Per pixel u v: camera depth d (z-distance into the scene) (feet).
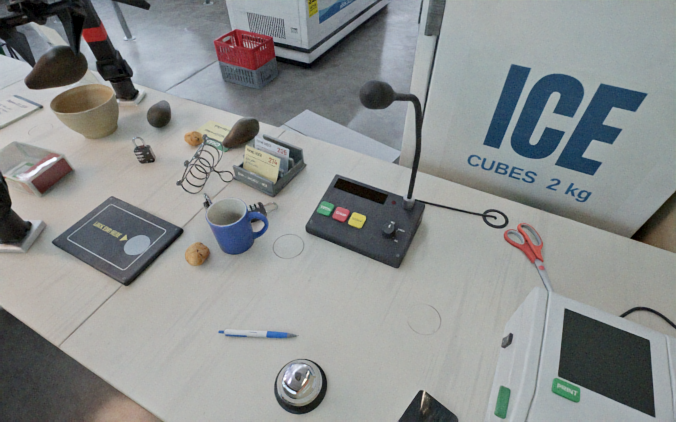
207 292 2.211
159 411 1.753
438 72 3.020
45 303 2.143
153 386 1.832
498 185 3.515
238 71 9.763
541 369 1.433
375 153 7.937
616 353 1.474
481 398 1.809
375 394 1.820
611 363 1.446
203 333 2.031
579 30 2.374
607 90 2.535
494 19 2.562
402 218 2.451
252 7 10.003
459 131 3.309
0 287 2.213
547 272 2.330
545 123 2.898
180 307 2.139
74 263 2.344
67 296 2.177
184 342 1.994
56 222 2.586
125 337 2.007
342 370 1.901
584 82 2.568
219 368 1.900
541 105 2.817
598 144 2.816
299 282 2.267
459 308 2.152
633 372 1.421
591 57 2.446
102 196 2.772
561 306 1.625
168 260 2.370
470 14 2.610
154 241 2.419
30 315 2.088
